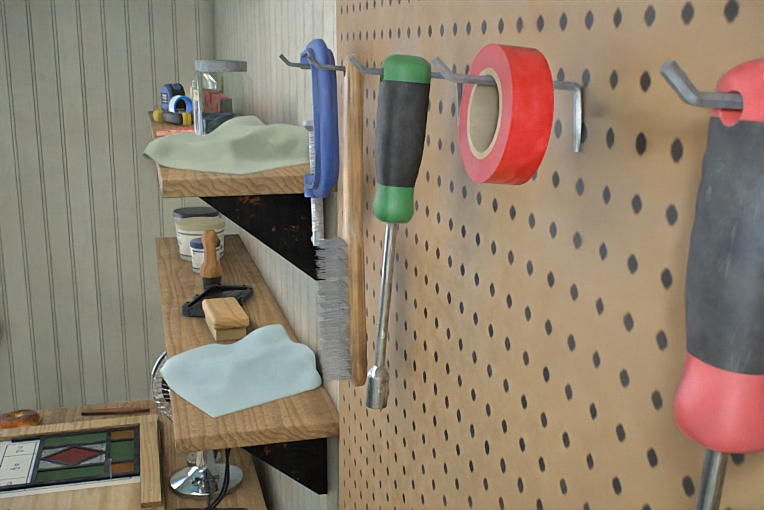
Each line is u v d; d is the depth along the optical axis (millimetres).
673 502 353
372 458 849
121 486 1746
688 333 243
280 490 1684
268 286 1686
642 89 358
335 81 788
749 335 226
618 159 379
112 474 1782
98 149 2516
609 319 394
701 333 237
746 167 219
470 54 540
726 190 225
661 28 343
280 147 1117
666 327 351
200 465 1770
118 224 2576
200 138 1124
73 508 1660
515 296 494
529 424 486
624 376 384
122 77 2490
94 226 2560
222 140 1095
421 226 656
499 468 532
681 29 330
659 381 358
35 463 1827
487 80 392
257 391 1160
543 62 380
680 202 337
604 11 384
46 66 2432
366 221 819
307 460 1182
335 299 706
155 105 2530
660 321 355
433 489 664
